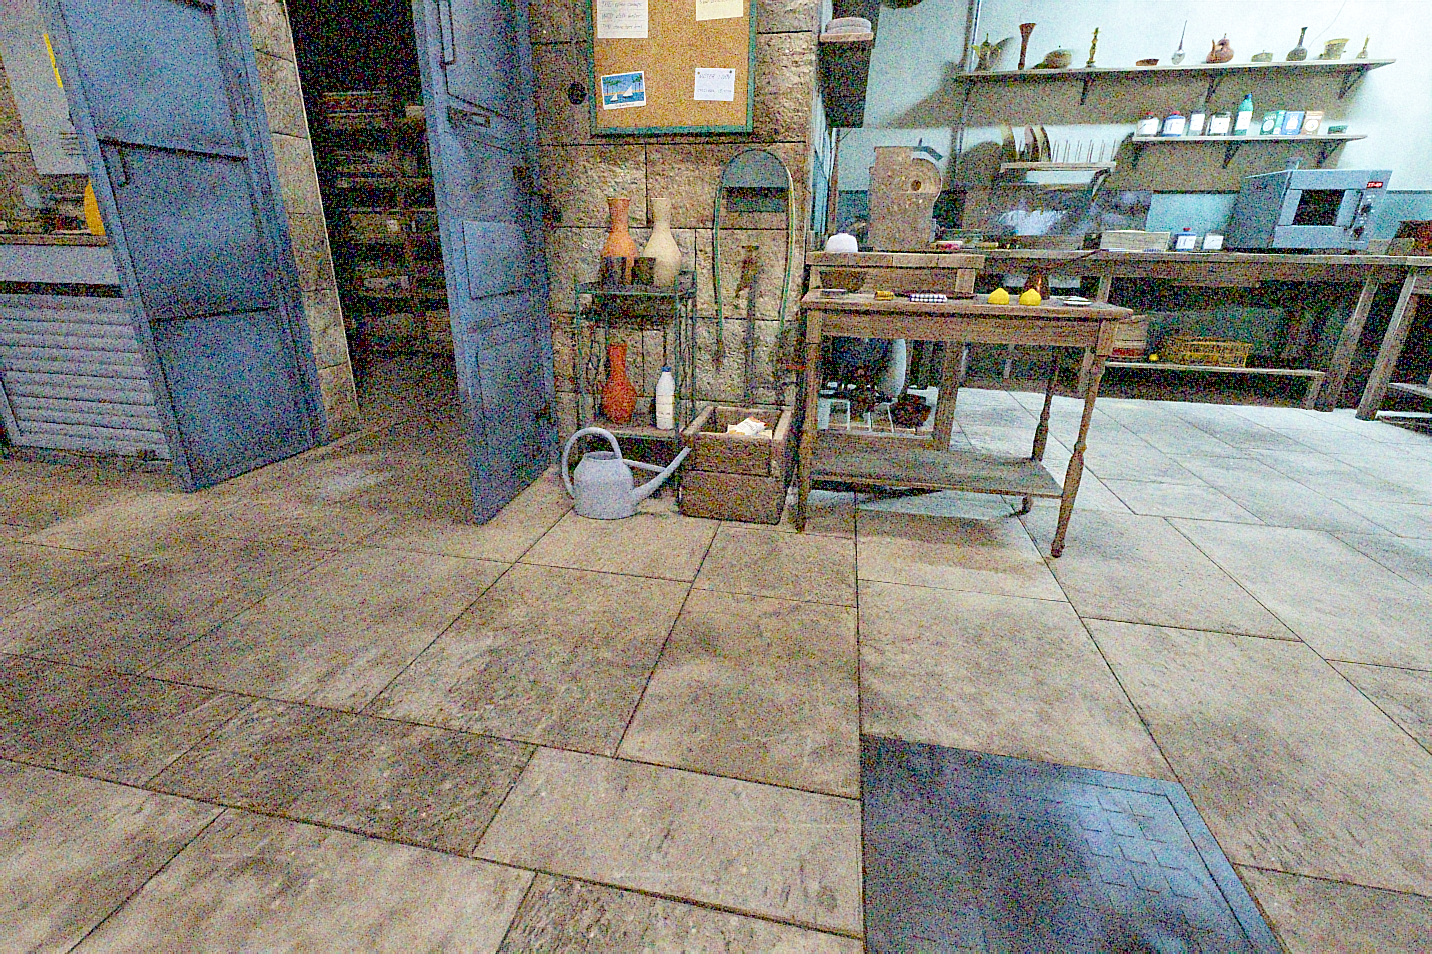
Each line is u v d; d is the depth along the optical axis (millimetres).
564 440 2649
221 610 1625
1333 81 3681
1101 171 3956
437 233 4738
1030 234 4233
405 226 4591
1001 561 1932
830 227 3866
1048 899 938
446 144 1758
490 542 2005
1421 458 2951
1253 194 3751
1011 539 2076
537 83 2213
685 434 2106
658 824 1049
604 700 1328
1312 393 3751
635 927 892
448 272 1839
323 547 1959
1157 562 1939
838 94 2804
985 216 4251
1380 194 3416
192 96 2234
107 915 902
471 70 1848
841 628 1587
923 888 951
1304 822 1070
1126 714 1310
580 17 2114
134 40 2050
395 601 1676
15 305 2512
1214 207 3992
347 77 4795
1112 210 4097
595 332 2464
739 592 1747
